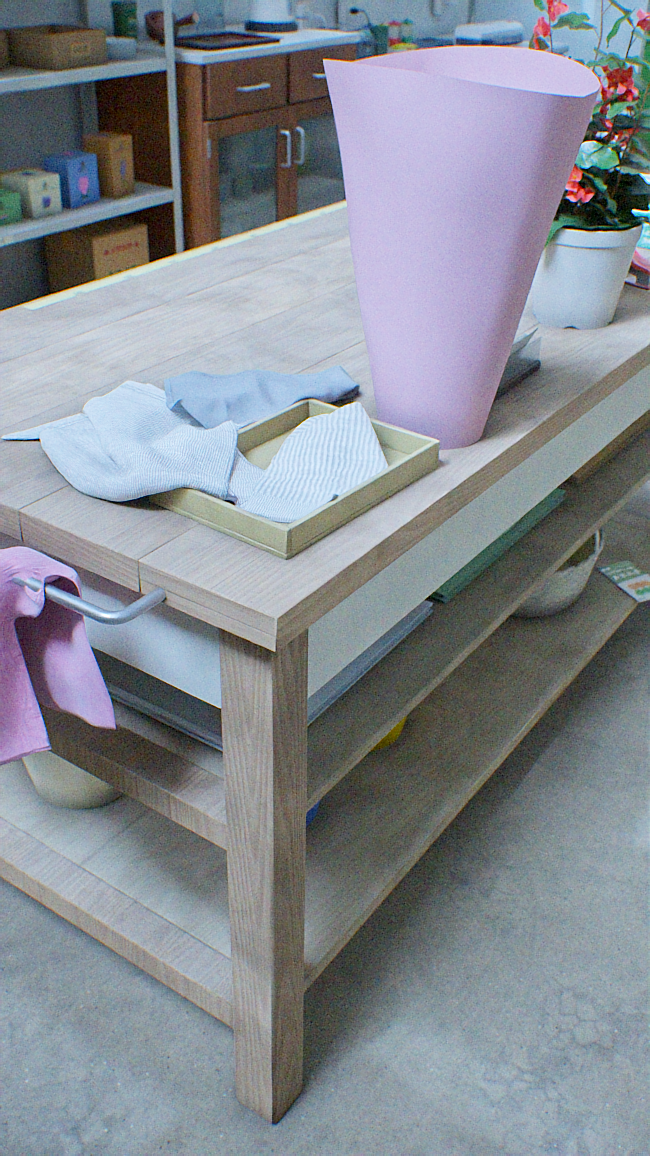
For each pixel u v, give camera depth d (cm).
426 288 103.7
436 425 113.5
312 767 119.7
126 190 325.0
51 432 112.9
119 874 143.9
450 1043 142.3
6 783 157.9
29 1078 136.7
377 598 111.6
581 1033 144.0
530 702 176.6
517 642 190.7
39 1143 129.6
